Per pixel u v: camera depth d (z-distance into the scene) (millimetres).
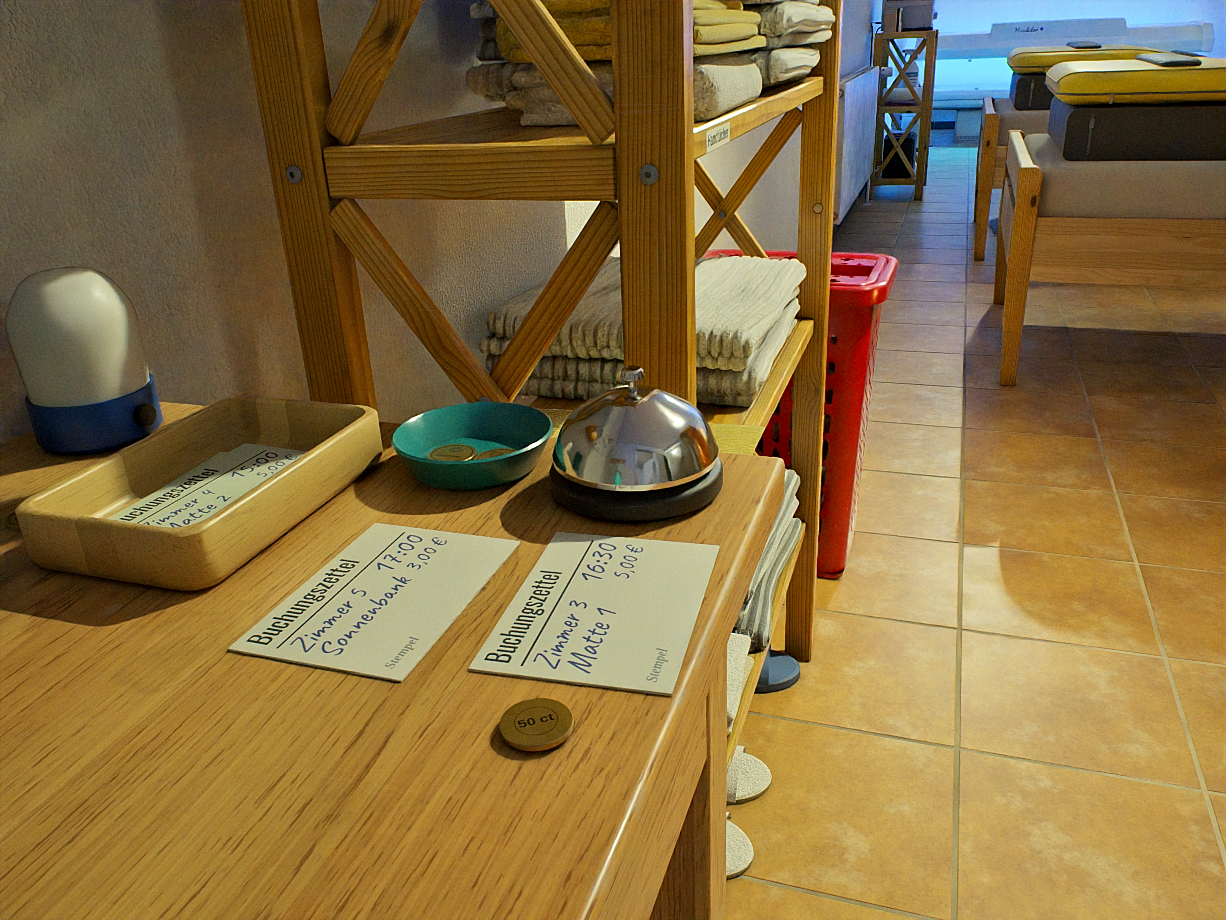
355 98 654
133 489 480
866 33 5388
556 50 588
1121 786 1323
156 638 376
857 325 1626
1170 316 3317
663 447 440
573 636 363
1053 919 1134
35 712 337
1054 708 1477
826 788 1344
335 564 422
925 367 2942
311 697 338
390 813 286
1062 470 2241
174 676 353
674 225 604
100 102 646
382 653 359
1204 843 1227
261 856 273
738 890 1191
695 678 344
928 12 5413
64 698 344
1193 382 2727
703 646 358
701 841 540
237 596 403
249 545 423
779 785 1353
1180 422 2470
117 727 328
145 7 674
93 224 649
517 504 471
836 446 1727
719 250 1883
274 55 646
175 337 728
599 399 462
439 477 479
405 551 430
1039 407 2604
